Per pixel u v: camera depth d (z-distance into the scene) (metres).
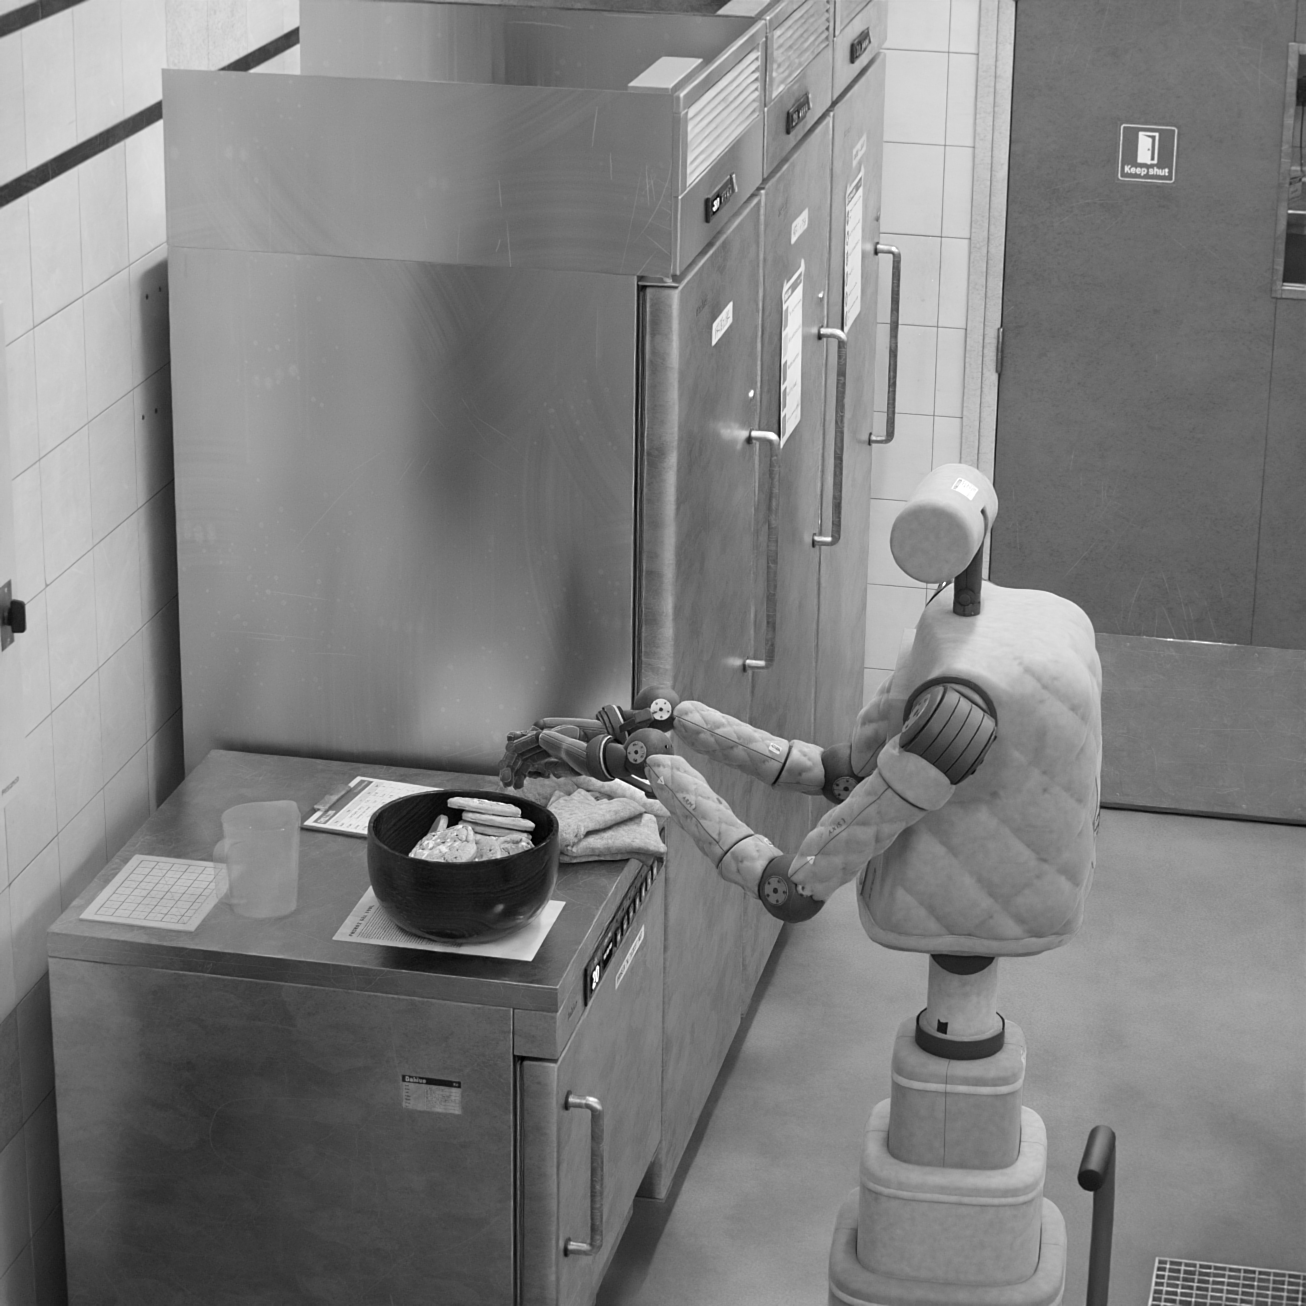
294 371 5.391
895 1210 4.870
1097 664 4.732
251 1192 5.012
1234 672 7.588
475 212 5.241
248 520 5.494
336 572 5.492
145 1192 5.052
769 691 6.388
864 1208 4.910
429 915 4.847
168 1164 5.027
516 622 5.454
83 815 5.374
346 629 5.521
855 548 7.361
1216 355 7.359
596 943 5.029
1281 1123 6.342
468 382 5.336
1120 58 7.189
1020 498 7.559
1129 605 7.589
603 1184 4.951
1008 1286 4.885
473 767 5.556
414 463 5.400
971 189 7.351
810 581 6.770
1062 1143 6.260
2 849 5.049
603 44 5.825
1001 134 7.293
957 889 4.609
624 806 5.237
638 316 5.258
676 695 5.061
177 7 5.471
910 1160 4.883
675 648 5.435
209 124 5.283
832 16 6.445
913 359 7.505
